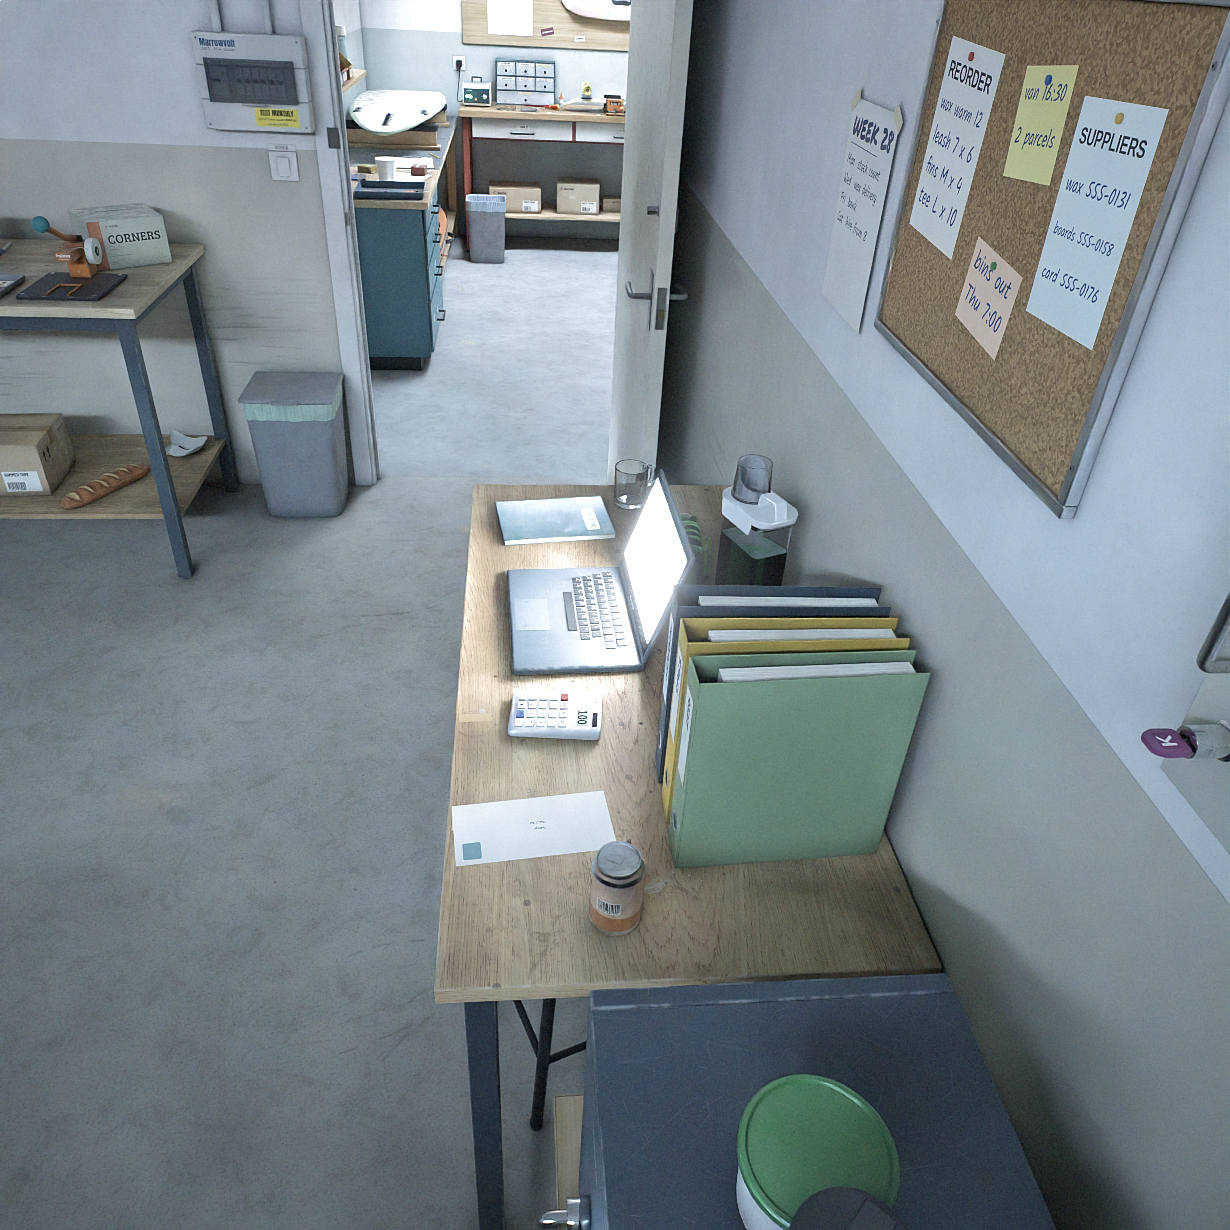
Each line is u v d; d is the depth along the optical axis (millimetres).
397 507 3611
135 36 2857
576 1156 1091
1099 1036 860
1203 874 727
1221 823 612
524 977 1132
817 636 1206
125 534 3355
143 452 3403
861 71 1432
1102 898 854
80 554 3234
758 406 2060
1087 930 877
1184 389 744
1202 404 725
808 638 1201
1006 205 990
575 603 1761
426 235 4502
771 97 1936
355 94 6085
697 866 1282
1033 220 939
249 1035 1845
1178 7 731
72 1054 1797
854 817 1267
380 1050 1832
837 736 1176
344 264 3265
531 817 1342
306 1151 1673
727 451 2369
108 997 1896
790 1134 692
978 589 1080
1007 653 1017
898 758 1213
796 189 1769
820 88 1625
